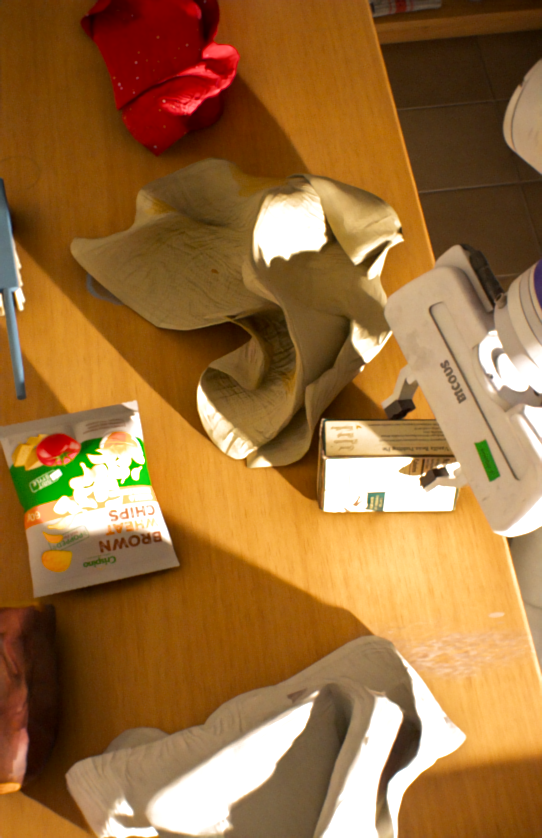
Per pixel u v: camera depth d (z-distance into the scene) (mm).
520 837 1016
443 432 1059
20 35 1457
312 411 1166
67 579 1105
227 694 1074
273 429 1176
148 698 1072
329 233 1295
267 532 1148
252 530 1149
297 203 1269
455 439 1050
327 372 1167
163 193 1286
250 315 1218
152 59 1378
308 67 1433
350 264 1278
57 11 1476
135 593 1119
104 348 1246
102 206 1334
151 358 1240
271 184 1309
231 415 1194
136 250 1279
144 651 1092
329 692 1016
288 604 1114
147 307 1268
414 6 2673
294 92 1414
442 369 1055
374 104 1405
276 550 1139
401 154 1370
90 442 1132
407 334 1075
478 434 1036
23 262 1297
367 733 985
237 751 976
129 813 967
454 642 1097
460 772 1042
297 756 986
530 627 2067
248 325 1215
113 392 1221
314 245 1286
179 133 1333
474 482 1041
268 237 1245
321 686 1023
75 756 1048
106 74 1427
